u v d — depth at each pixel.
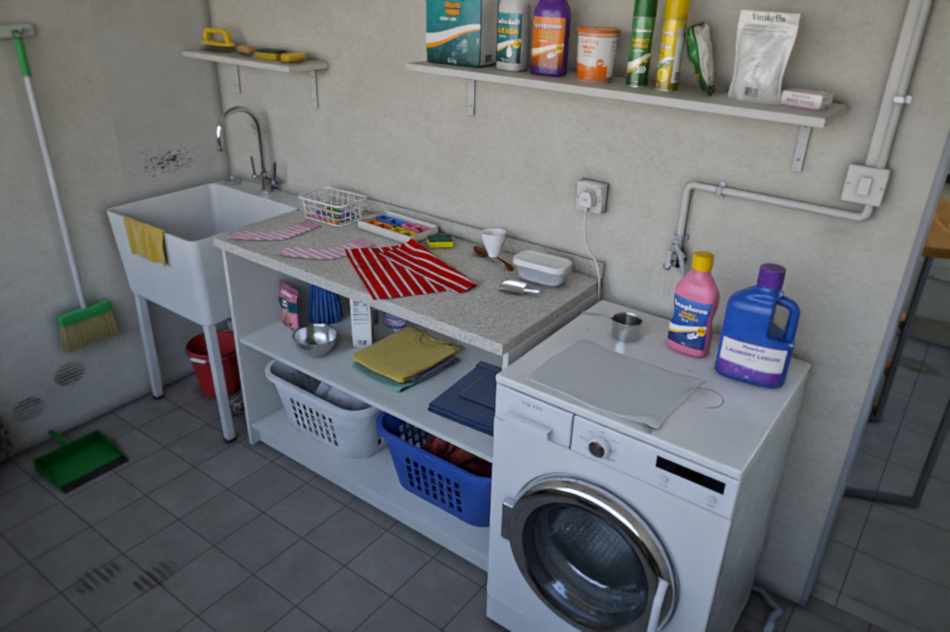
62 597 2.155
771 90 1.608
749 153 1.819
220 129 2.705
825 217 1.764
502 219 2.361
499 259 2.263
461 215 2.461
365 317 2.531
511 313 1.967
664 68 1.734
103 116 2.658
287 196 2.922
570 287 2.132
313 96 2.682
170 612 2.116
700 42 1.666
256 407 2.800
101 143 2.680
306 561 2.305
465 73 1.984
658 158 1.967
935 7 1.493
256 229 2.510
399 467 2.421
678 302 1.810
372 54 2.447
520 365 1.776
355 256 2.305
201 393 3.162
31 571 2.241
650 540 1.590
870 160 1.648
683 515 1.548
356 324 2.543
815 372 1.914
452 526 2.322
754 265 1.911
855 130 1.659
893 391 3.316
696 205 1.949
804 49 1.664
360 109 2.570
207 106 2.988
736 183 1.864
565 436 1.667
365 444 2.576
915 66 1.548
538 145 2.181
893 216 1.674
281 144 2.898
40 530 2.399
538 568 1.853
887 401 3.239
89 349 2.873
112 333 2.868
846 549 2.410
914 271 1.736
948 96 1.532
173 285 2.628
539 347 1.860
